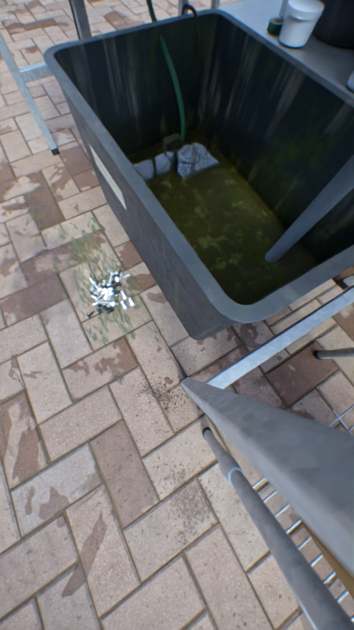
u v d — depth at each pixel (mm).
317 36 626
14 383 502
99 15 1193
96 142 373
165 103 559
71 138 816
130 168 282
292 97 409
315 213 292
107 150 294
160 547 402
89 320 561
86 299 580
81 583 384
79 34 620
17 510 419
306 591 130
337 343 549
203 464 451
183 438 467
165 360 526
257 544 406
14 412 480
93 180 739
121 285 587
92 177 744
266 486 440
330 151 395
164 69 496
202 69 495
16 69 561
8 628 363
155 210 257
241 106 510
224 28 460
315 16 546
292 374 519
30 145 798
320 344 550
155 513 420
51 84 945
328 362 531
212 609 375
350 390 508
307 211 301
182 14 454
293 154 456
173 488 435
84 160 776
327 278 228
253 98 476
